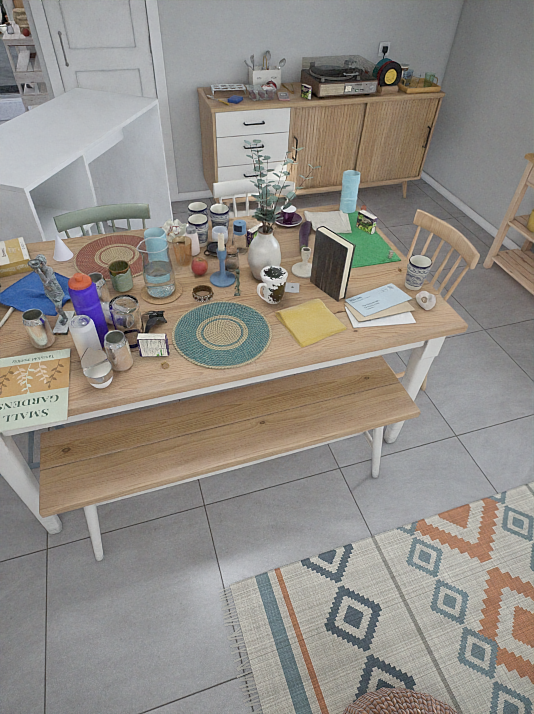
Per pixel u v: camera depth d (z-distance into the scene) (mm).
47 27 2656
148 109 2536
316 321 1519
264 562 1699
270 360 1391
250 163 3153
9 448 1333
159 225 3194
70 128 2246
